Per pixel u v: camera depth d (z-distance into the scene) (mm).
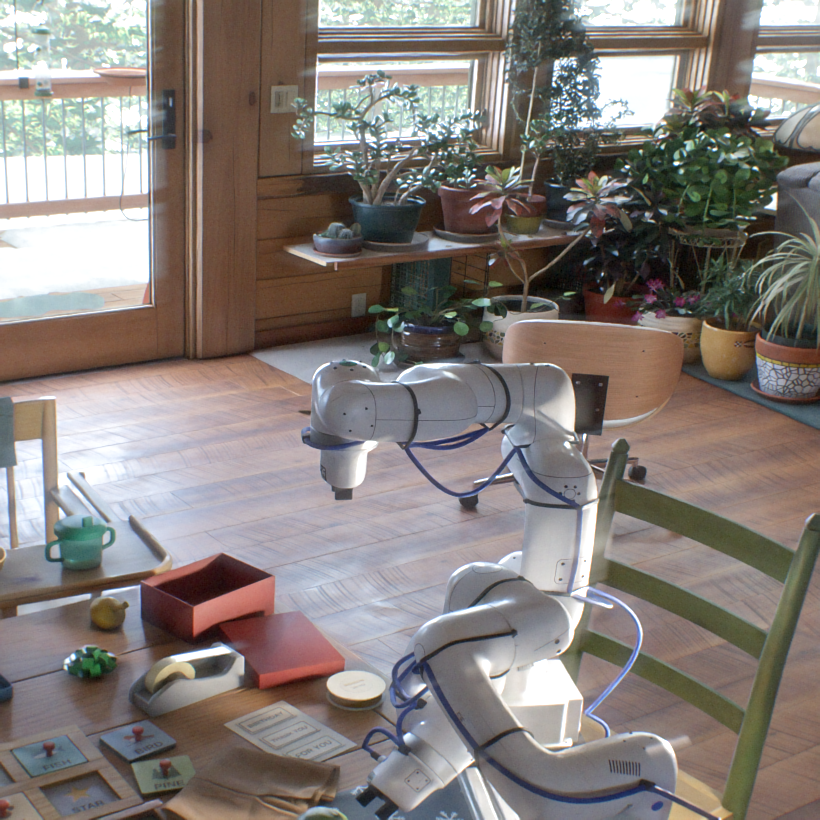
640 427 5234
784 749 3231
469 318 6280
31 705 1974
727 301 5643
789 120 6646
